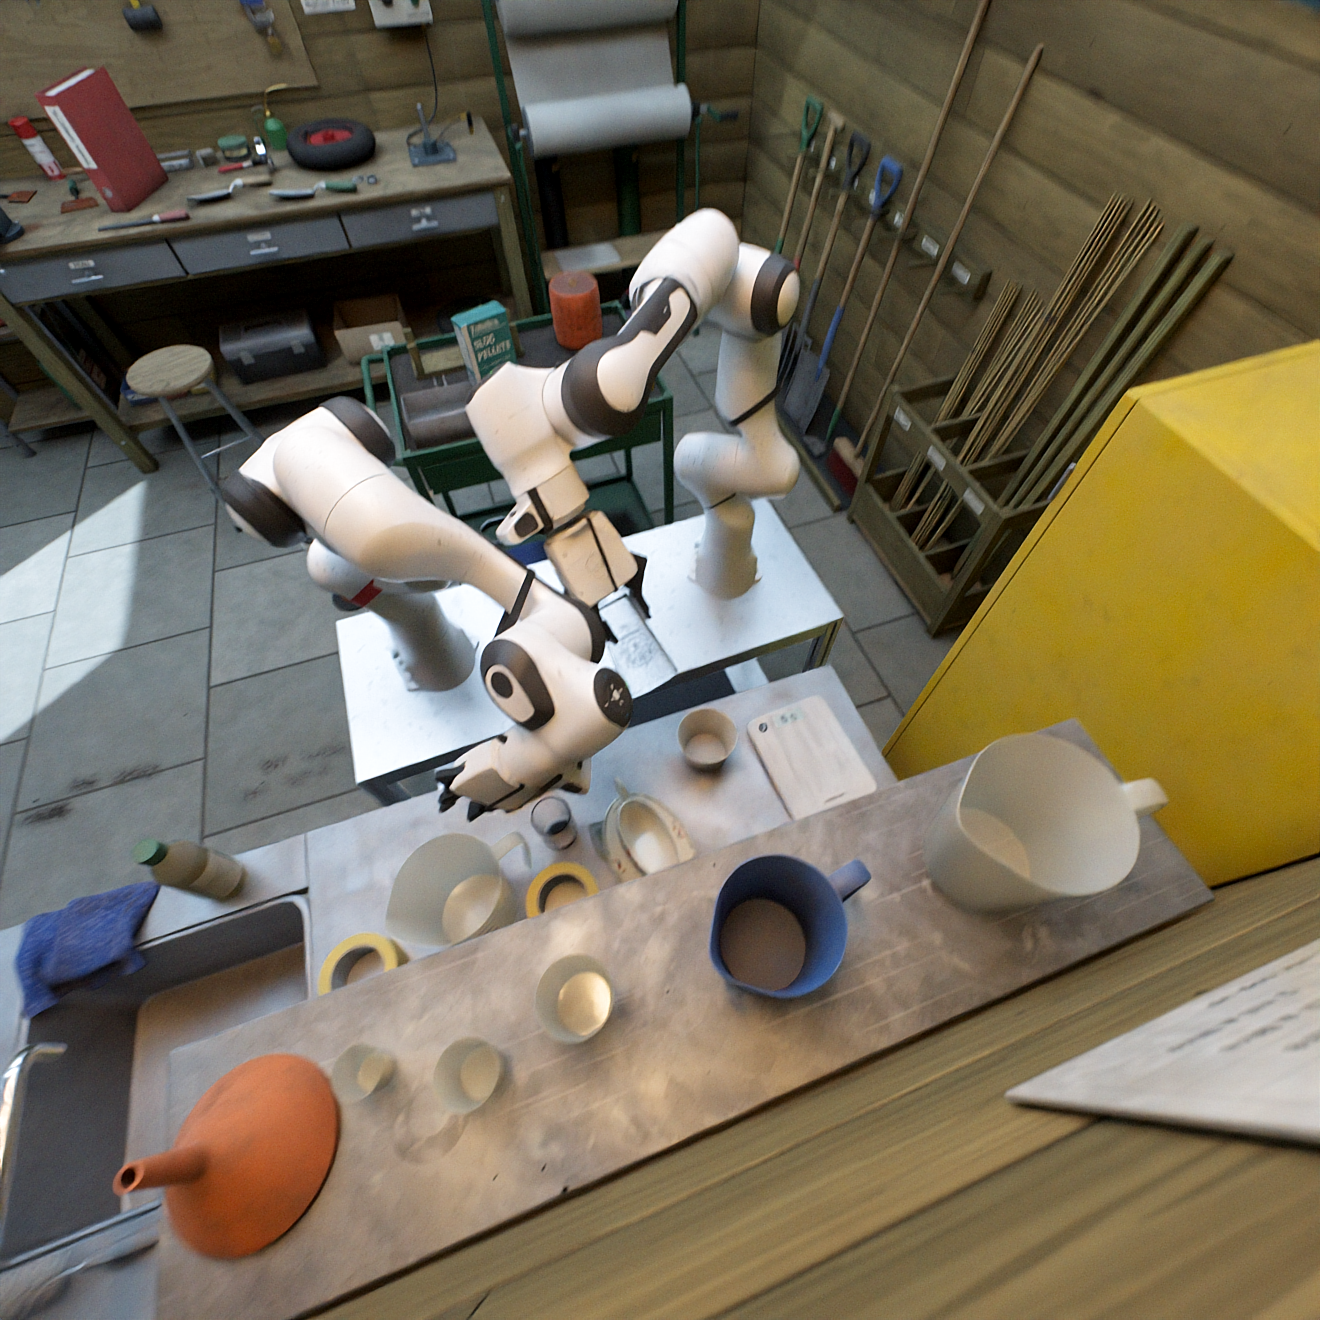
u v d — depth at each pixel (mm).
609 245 3092
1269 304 1346
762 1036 494
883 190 2291
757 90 2949
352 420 750
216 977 1156
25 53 2165
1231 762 631
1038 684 855
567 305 1789
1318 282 1261
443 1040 493
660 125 2618
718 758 1140
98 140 2117
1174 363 1560
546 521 755
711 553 1391
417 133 2617
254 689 2249
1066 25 1572
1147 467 625
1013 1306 115
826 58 2438
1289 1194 113
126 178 2223
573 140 2559
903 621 2407
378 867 1041
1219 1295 96
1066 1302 110
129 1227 801
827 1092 437
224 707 2211
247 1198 409
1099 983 409
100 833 1972
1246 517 554
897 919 540
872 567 2551
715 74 2889
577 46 2545
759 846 573
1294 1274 94
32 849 1946
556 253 3059
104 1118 998
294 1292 416
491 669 670
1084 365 1789
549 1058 486
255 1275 421
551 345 1926
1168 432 596
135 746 2131
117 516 2708
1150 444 616
